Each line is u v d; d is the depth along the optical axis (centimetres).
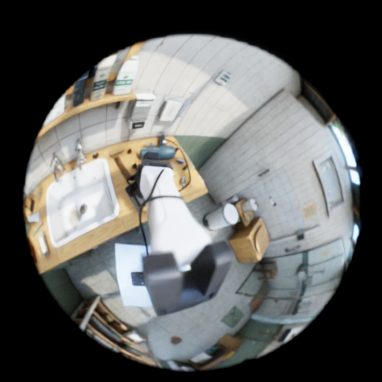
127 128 46.6
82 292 46.0
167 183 17.8
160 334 64.2
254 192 171.2
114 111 30.4
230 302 131.6
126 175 49.5
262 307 141.8
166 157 60.0
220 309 119.2
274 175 133.4
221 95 49.7
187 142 95.9
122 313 62.4
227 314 118.0
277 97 47.7
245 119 90.2
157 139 67.8
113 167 47.1
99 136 37.3
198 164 164.0
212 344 71.4
